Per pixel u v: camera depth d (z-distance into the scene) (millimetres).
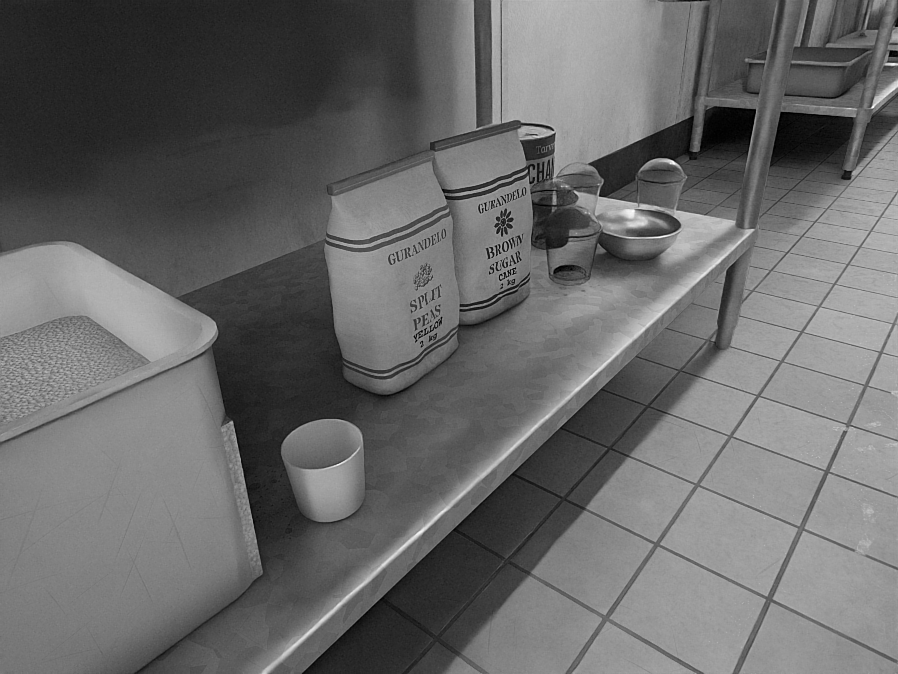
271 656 487
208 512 475
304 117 1214
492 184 863
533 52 1719
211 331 436
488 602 838
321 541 585
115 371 536
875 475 1015
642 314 942
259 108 1135
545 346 873
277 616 518
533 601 837
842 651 760
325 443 640
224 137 1099
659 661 758
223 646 496
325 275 1112
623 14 2033
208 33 1027
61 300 622
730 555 889
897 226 1942
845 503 966
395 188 733
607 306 969
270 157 1181
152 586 460
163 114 1008
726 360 1325
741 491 996
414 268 743
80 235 964
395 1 1304
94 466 395
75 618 422
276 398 789
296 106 1193
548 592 848
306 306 1009
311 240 1313
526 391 781
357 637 801
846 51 2719
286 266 1154
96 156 950
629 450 1091
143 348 548
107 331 597
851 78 2521
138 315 526
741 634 784
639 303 974
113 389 382
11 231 893
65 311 628
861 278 1638
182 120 1034
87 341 581
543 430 734
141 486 425
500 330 917
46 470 374
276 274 1124
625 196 2297
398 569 577
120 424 399
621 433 1131
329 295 1041
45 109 882
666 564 880
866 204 2125
